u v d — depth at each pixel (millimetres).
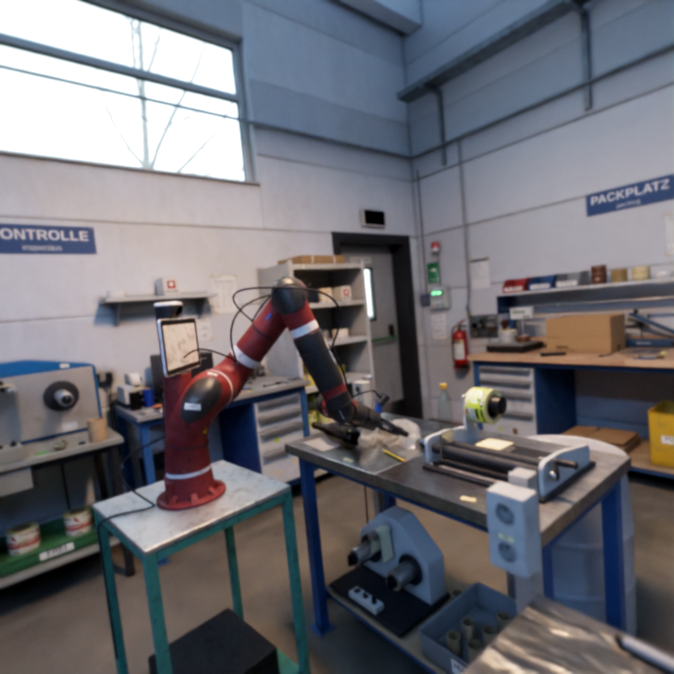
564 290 3764
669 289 3191
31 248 2652
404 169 4794
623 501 1573
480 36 4062
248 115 3644
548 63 3635
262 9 3657
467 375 4644
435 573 1708
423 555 1702
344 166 4243
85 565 2599
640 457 2997
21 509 2631
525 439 1604
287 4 3815
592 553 1548
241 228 3550
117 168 2962
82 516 2527
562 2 3263
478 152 4224
